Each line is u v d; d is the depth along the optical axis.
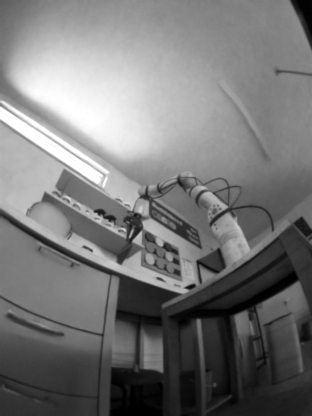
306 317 1.436
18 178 1.113
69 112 1.773
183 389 0.528
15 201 0.997
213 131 1.944
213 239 3.310
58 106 1.700
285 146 1.941
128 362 0.809
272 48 1.000
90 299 0.489
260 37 0.942
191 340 1.045
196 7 0.832
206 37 1.131
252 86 1.466
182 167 2.313
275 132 1.828
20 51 1.027
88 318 0.436
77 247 0.548
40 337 0.292
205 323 1.066
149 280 0.682
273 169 2.234
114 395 0.547
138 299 0.824
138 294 0.767
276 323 0.823
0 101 1.298
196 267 2.193
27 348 0.240
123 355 0.834
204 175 2.386
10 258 0.373
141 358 0.824
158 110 1.805
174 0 0.786
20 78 1.318
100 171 2.142
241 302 0.474
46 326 0.328
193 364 0.866
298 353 0.485
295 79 1.199
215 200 0.700
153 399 0.625
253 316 2.079
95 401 0.219
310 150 1.888
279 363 0.541
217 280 0.315
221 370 0.680
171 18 0.992
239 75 1.404
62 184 1.355
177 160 2.245
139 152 2.177
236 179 2.406
